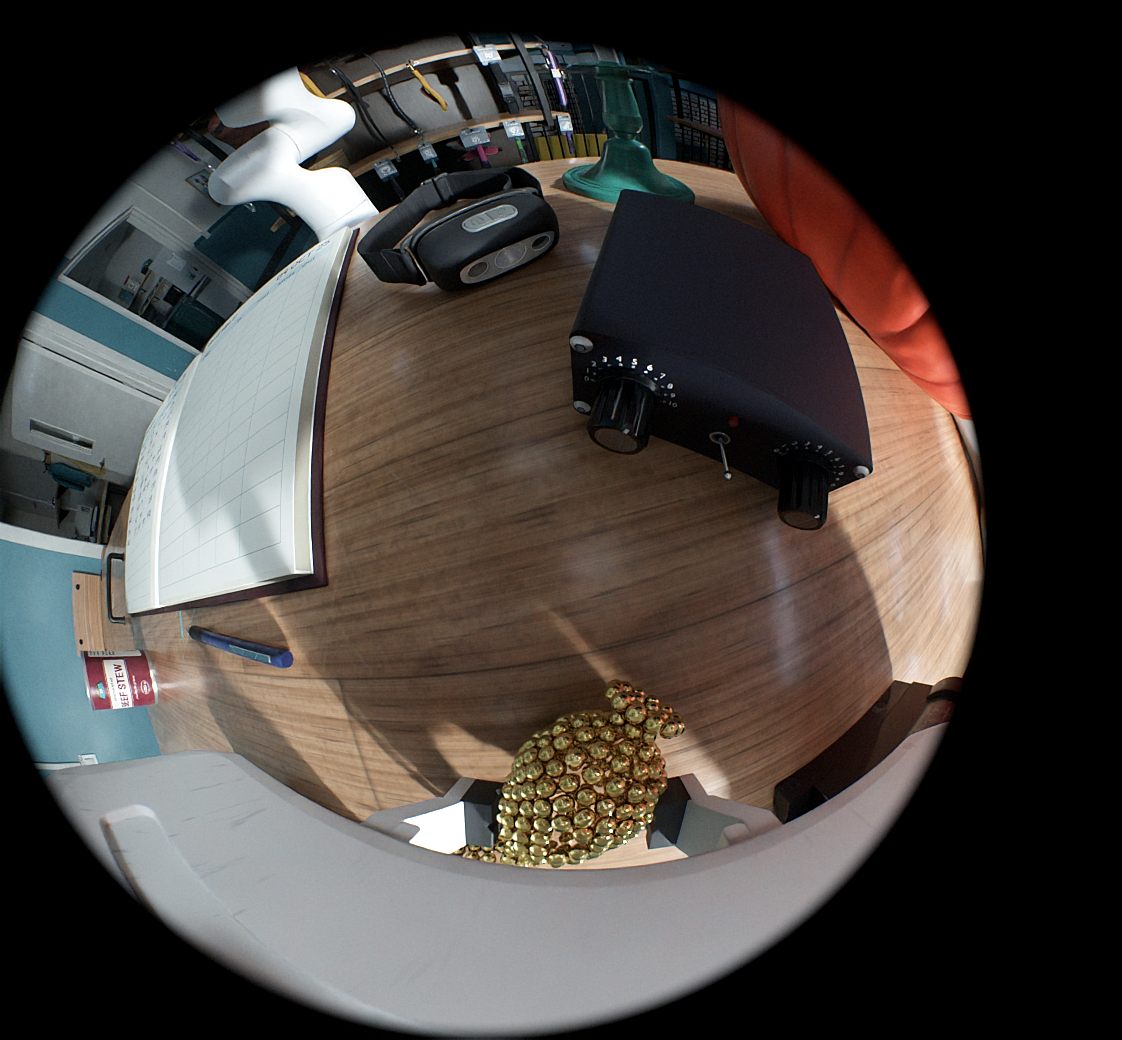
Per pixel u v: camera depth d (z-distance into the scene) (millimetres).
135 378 743
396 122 388
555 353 102
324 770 107
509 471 100
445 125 456
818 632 59
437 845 54
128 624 258
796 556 67
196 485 152
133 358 676
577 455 94
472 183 120
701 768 66
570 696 85
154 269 1076
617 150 69
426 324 122
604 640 84
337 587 114
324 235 295
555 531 93
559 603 90
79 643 364
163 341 856
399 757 97
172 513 166
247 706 127
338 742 106
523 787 53
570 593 90
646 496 86
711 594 76
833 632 56
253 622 130
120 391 697
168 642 175
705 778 64
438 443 110
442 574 102
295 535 110
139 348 697
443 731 94
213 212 783
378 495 114
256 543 117
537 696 88
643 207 55
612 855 67
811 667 58
